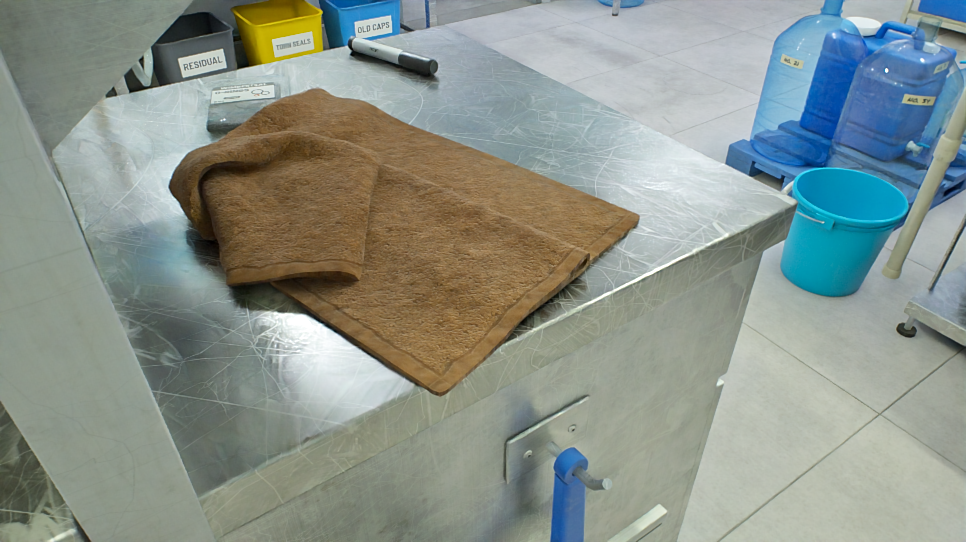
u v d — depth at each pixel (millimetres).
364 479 425
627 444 628
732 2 3856
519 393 478
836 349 1646
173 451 312
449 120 694
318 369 418
